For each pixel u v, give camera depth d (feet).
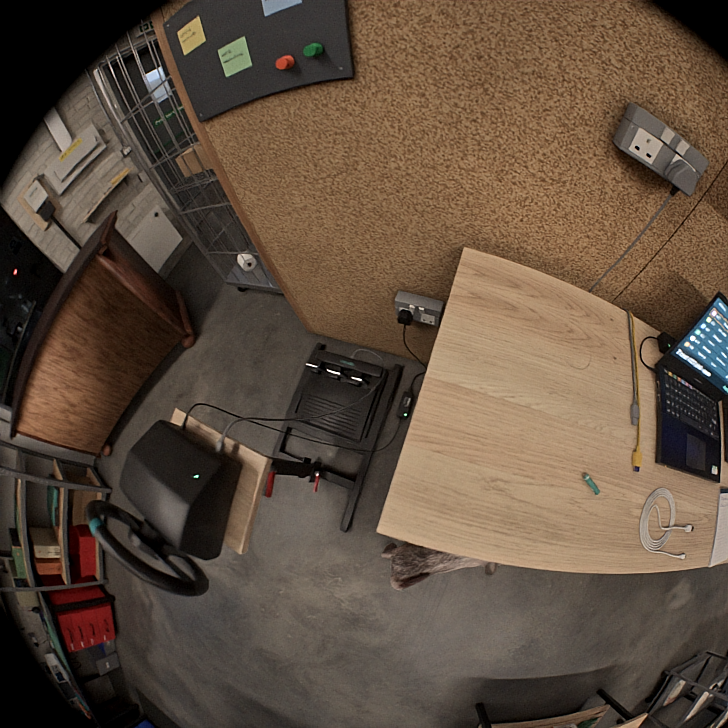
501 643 2.772
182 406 3.878
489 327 1.449
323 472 3.473
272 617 2.868
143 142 2.020
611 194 0.930
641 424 1.274
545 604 2.949
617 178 0.818
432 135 1.024
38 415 1.260
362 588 3.107
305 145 1.176
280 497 3.479
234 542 1.229
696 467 1.106
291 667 2.559
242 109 0.813
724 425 1.226
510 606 2.980
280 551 3.231
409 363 4.091
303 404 3.651
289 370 4.066
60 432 1.893
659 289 1.296
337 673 2.587
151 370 3.617
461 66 0.568
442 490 1.195
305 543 3.288
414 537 1.130
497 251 1.739
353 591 3.089
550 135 0.792
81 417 2.371
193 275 4.901
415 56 0.549
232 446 1.406
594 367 1.384
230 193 1.607
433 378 1.357
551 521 1.135
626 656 2.305
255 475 1.359
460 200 1.426
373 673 2.617
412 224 1.742
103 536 0.504
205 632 2.584
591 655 2.481
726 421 1.211
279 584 3.065
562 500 1.165
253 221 1.969
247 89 0.648
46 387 1.366
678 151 0.384
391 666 2.674
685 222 0.747
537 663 2.573
